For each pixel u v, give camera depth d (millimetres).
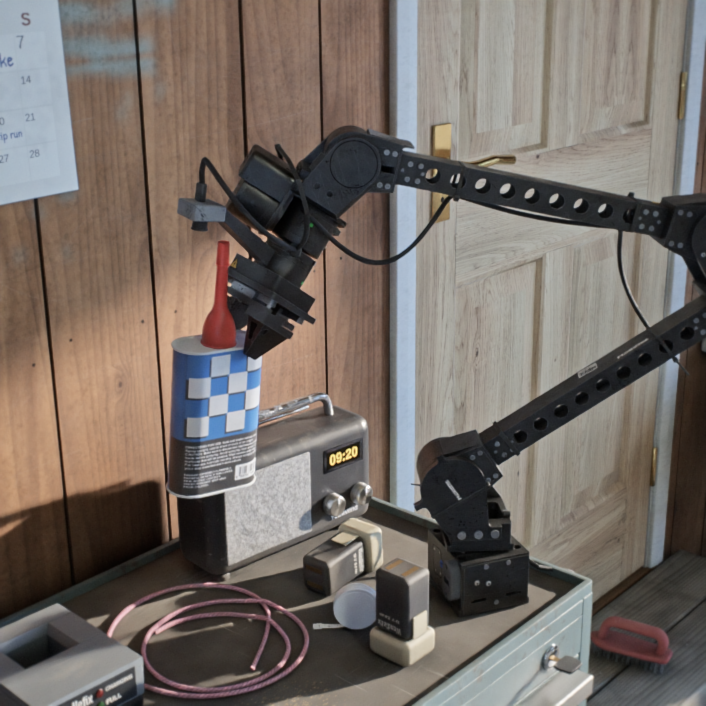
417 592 1244
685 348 1313
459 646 1298
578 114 2078
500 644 1283
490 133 1902
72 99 1296
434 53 1746
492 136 1910
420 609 1255
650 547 2667
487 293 1995
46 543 1396
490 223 1946
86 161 1327
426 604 1262
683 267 2477
